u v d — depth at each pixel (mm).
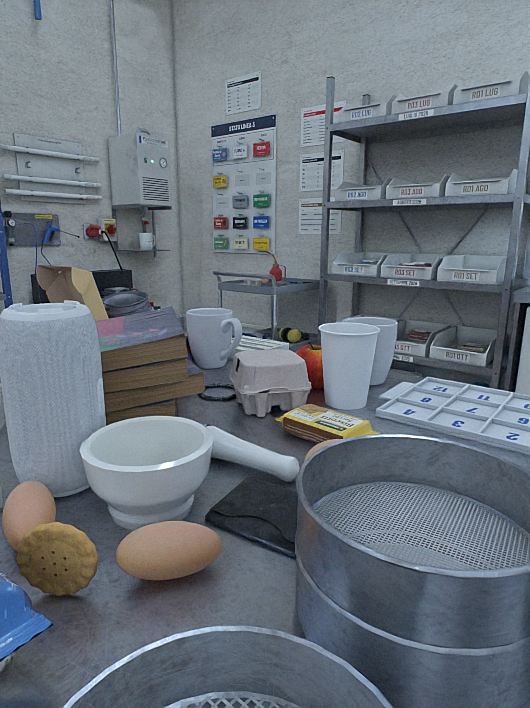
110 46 2937
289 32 2719
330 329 702
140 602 315
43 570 313
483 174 2229
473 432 565
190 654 230
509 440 542
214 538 341
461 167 2283
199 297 3585
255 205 3052
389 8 2355
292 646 226
